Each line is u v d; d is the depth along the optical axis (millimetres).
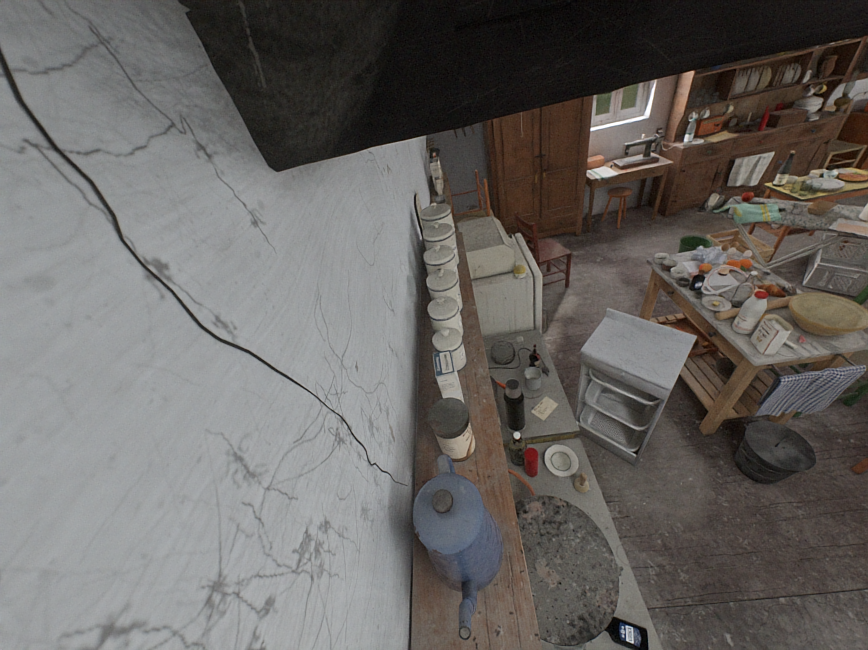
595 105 3868
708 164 3823
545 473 1383
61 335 144
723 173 3900
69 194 157
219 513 206
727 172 3892
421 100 299
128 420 165
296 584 264
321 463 334
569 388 2578
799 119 3533
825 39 289
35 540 125
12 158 139
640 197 4433
